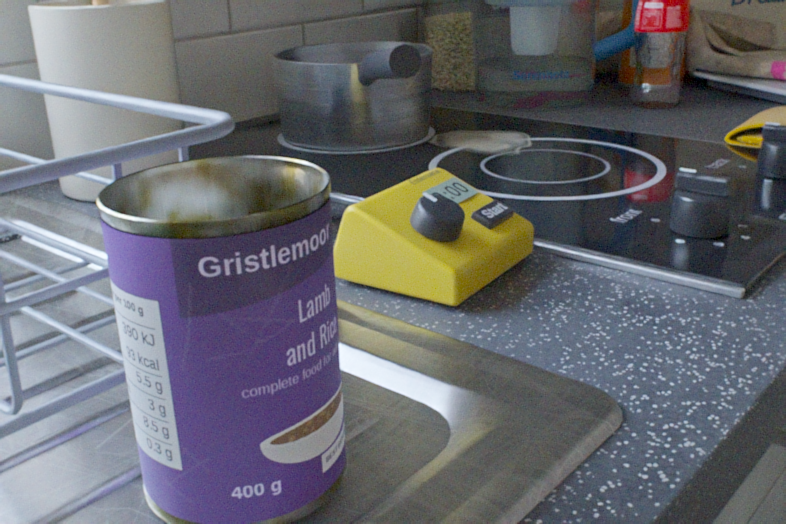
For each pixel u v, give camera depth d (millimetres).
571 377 366
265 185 309
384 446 329
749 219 529
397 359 381
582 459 309
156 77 616
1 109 700
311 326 269
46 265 525
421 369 372
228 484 272
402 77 549
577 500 288
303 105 720
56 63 596
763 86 864
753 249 481
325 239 270
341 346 396
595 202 572
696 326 407
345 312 427
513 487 289
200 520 279
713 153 679
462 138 757
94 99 419
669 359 377
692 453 311
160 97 623
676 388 354
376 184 630
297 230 254
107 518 294
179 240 242
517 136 756
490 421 331
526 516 281
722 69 924
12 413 311
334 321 284
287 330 261
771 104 874
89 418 350
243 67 881
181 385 260
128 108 403
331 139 721
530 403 342
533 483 291
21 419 308
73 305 466
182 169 304
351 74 695
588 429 321
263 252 248
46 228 572
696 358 377
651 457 309
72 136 613
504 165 667
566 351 388
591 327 410
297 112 727
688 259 471
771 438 375
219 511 276
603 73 1073
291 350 264
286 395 268
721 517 496
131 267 252
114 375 335
